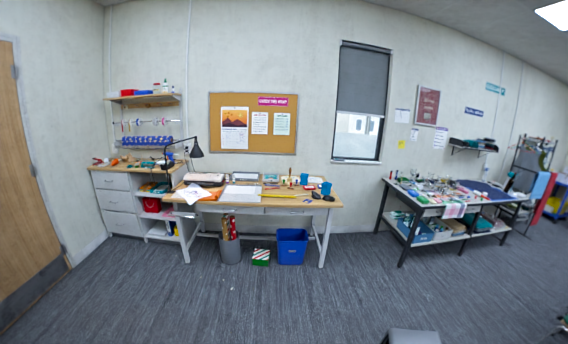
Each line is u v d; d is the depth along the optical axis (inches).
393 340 33.86
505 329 36.59
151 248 73.80
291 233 77.45
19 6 27.71
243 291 60.04
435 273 65.17
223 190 65.03
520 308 41.35
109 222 71.97
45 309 35.51
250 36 68.12
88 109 62.40
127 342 35.98
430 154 86.24
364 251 81.85
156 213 76.05
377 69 75.50
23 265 34.55
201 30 66.00
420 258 74.80
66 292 43.29
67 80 49.96
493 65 72.68
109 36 62.01
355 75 76.09
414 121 80.28
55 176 49.03
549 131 85.89
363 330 46.40
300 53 71.08
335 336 45.25
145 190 71.86
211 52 69.08
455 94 77.44
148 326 42.01
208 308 51.92
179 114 75.64
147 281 57.24
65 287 44.79
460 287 56.22
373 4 65.04
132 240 76.26
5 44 27.14
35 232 40.01
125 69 67.80
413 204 66.45
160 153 80.02
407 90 76.64
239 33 67.48
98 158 70.72
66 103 51.29
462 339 37.84
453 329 41.49
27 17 30.69
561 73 65.63
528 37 50.51
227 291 59.30
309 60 72.05
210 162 82.48
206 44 67.94
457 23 62.08
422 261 72.83
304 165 84.86
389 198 92.12
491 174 92.51
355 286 63.10
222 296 57.07
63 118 50.89
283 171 85.22
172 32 65.17
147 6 60.43
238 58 70.54
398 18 66.83
